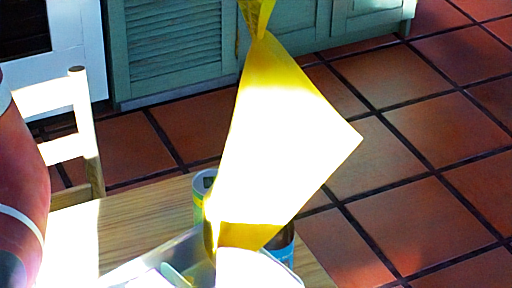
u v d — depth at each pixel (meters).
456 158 2.950
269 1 1.094
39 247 1.049
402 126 3.087
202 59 3.171
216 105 3.171
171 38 3.050
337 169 2.898
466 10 3.747
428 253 2.596
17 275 0.994
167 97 3.183
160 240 1.542
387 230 2.672
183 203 1.619
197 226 1.343
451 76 3.341
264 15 1.117
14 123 1.102
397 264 2.559
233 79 3.269
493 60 3.436
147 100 3.151
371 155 2.958
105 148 2.968
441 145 3.005
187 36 3.091
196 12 3.035
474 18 3.696
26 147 1.117
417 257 2.582
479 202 2.776
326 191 2.816
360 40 3.532
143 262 1.291
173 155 2.950
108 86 3.124
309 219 2.707
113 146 2.978
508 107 3.187
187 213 1.598
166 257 1.319
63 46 2.830
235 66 3.242
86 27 2.878
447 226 2.688
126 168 2.887
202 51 3.158
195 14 3.055
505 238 2.652
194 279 1.348
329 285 1.463
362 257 2.581
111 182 2.831
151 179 2.846
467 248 2.613
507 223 2.700
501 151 2.988
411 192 2.811
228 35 3.150
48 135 3.022
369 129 3.071
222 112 3.138
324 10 3.278
